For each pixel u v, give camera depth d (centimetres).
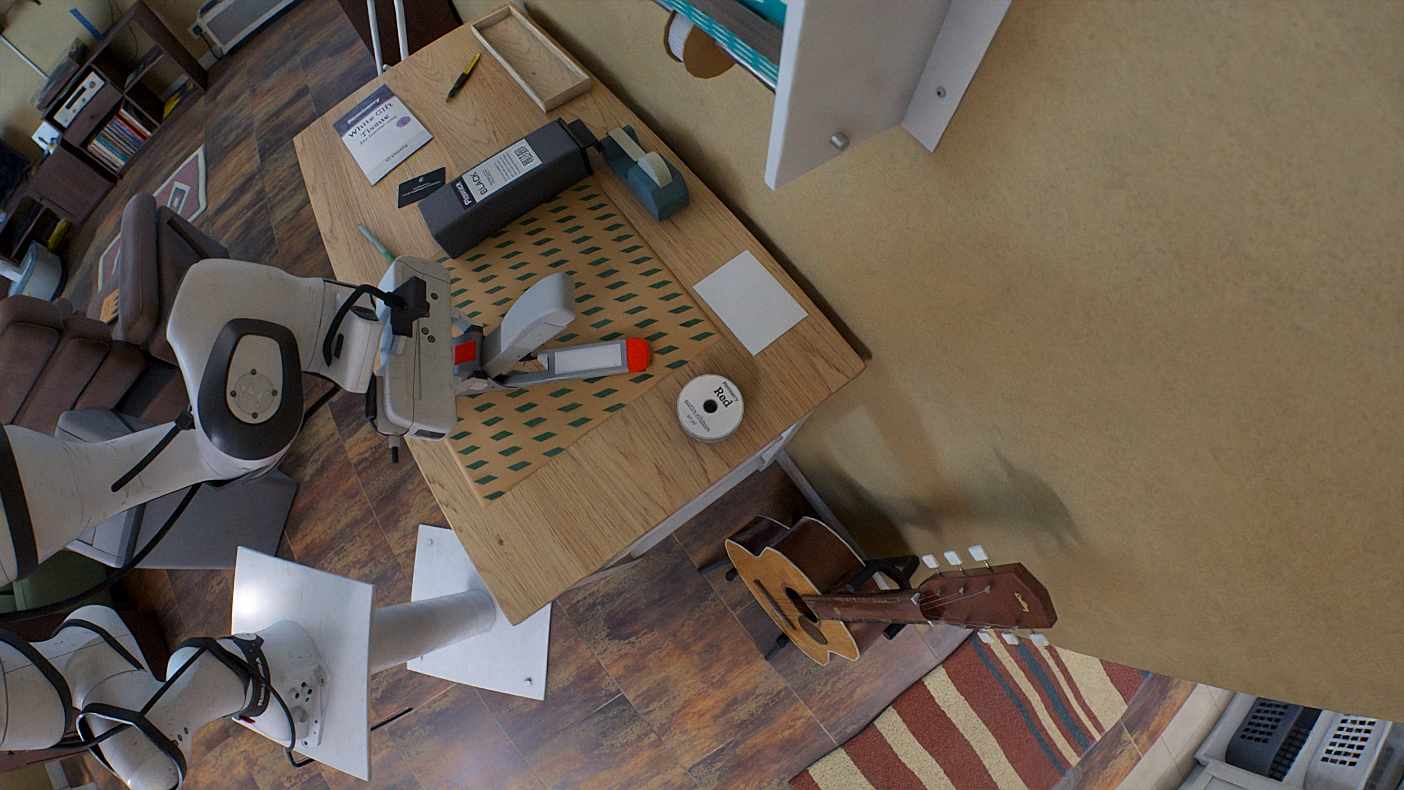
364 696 61.3
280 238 169.4
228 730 120.6
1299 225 13.3
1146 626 39.3
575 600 138.1
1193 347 22.7
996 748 125.6
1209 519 27.0
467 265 63.6
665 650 135.0
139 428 91.1
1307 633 20.3
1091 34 17.3
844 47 21.8
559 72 72.2
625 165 64.8
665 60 55.5
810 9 18.1
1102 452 35.0
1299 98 10.3
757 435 58.2
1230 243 17.4
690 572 140.4
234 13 188.5
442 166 68.1
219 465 31.2
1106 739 124.5
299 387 32.9
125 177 190.4
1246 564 24.8
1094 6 16.1
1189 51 13.6
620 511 56.1
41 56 97.9
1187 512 28.9
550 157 60.1
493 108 70.9
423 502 144.1
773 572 99.6
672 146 72.1
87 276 171.4
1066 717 126.9
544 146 60.7
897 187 38.8
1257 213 15.1
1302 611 20.5
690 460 57.5
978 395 47.0
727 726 129.7
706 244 64.1
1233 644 28.3
